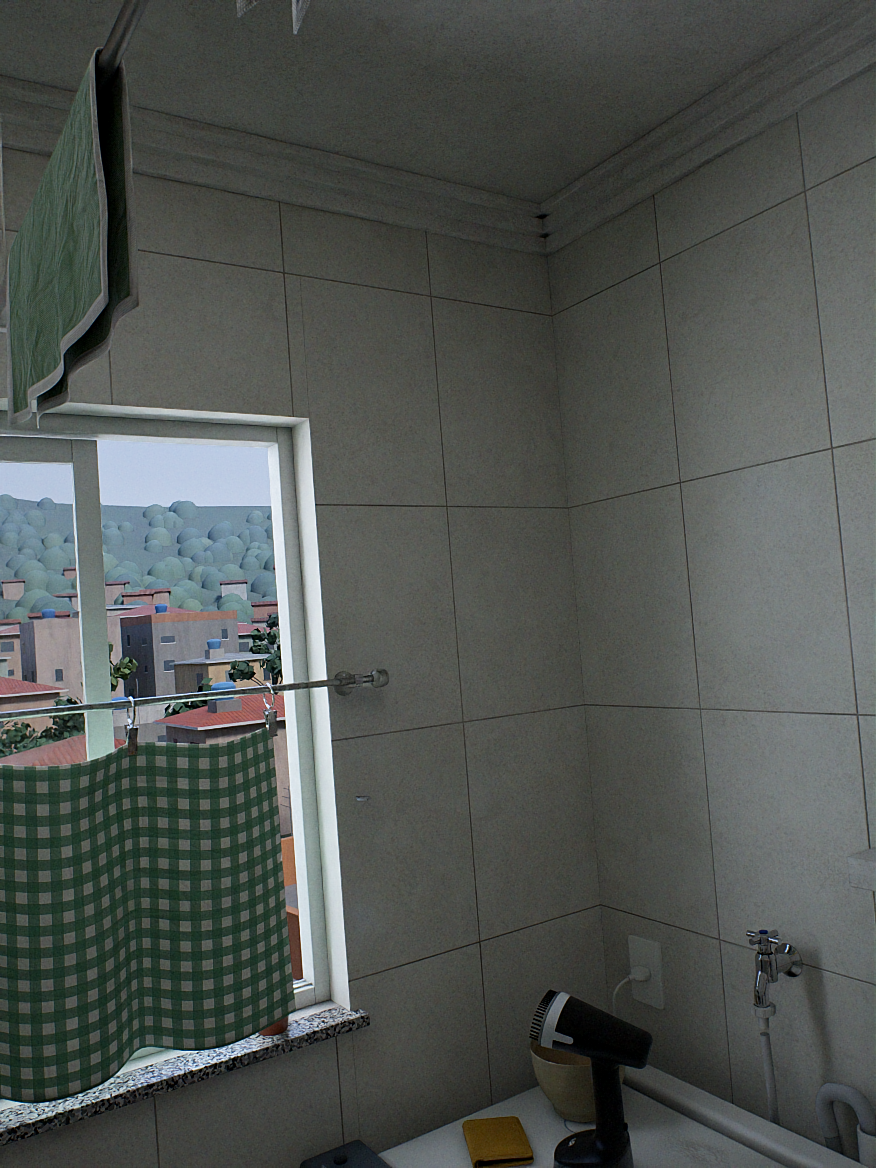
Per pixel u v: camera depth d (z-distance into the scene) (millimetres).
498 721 1745
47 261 729
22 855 1211
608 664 1803
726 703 1567
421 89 1409
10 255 851
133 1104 1331
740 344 1517
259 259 1554
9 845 1215
